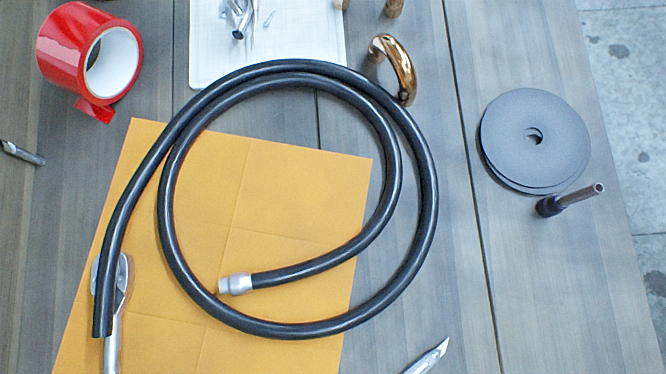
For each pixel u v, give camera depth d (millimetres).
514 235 480
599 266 472
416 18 544
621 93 1531
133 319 453
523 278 468
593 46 1575
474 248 476
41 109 509
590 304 463
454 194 490
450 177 495
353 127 508
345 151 501
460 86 522
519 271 470
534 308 461
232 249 472
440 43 536
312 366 444
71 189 486
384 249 474
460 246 476
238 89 497
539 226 482
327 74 506
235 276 444
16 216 455
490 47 536
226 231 477
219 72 519
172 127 486
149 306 457
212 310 439
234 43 528
